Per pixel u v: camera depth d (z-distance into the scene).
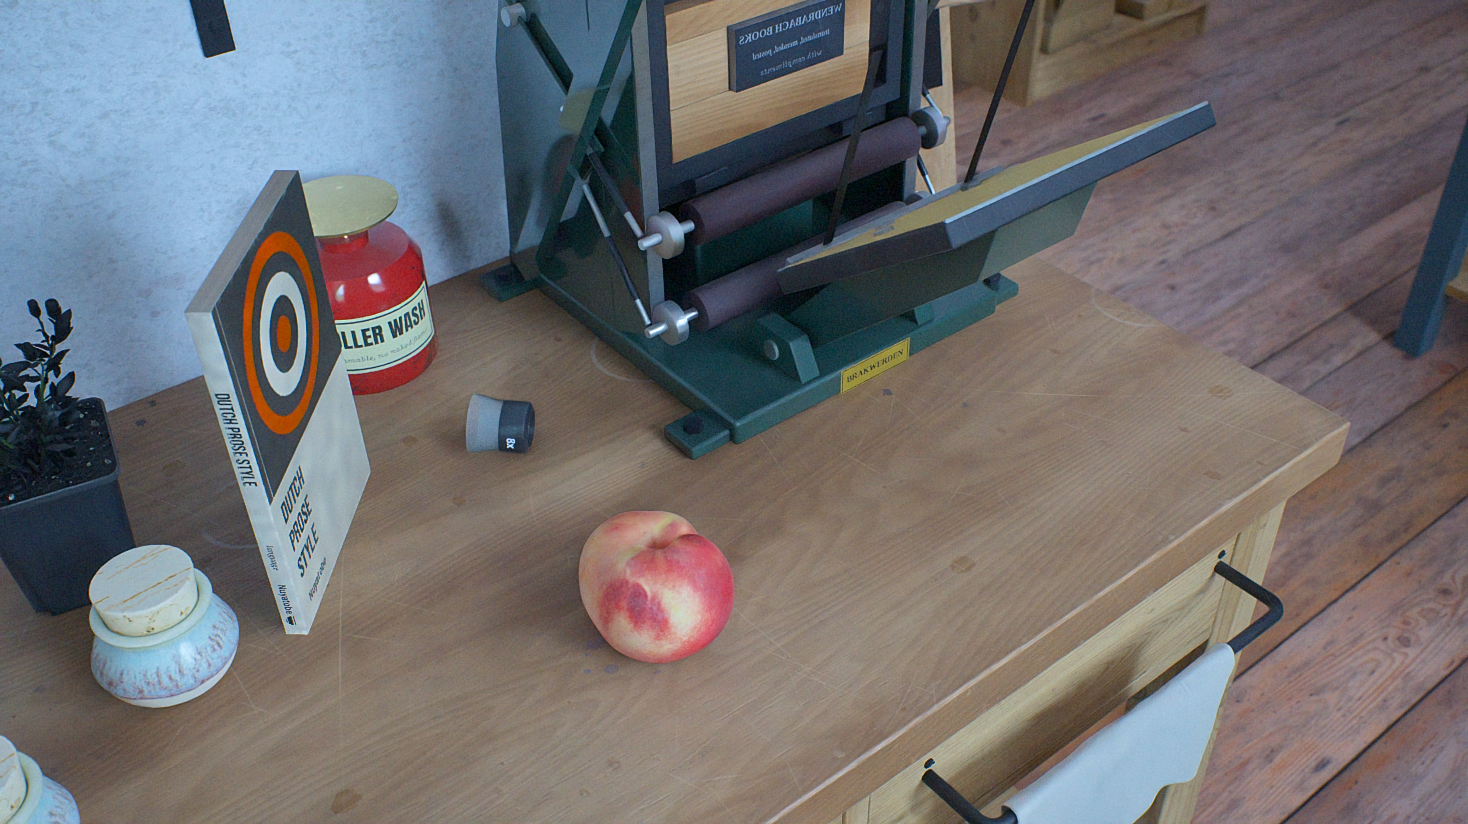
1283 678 1.844
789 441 0.992
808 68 1.002
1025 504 0.933
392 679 0.822
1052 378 1.045
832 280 0.844
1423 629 1.908
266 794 0.759
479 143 1.135
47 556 0.840
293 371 0.824
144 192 0.979
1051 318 1.109
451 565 0.898
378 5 1.022
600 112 0.911
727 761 0.770
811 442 0.991
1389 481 2.153
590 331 1.108
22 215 0.934
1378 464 2.186
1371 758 1.738
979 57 3.271
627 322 1.046
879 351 1.042
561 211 1.012
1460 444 2.221
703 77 0.944
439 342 1.101
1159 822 1.236
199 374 1.076
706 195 0.972
